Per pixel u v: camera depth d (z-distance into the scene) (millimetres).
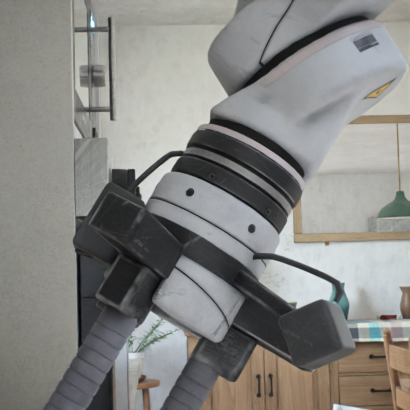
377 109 5340
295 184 480
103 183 1266
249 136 474
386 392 4758
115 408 1298
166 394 5184
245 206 464
